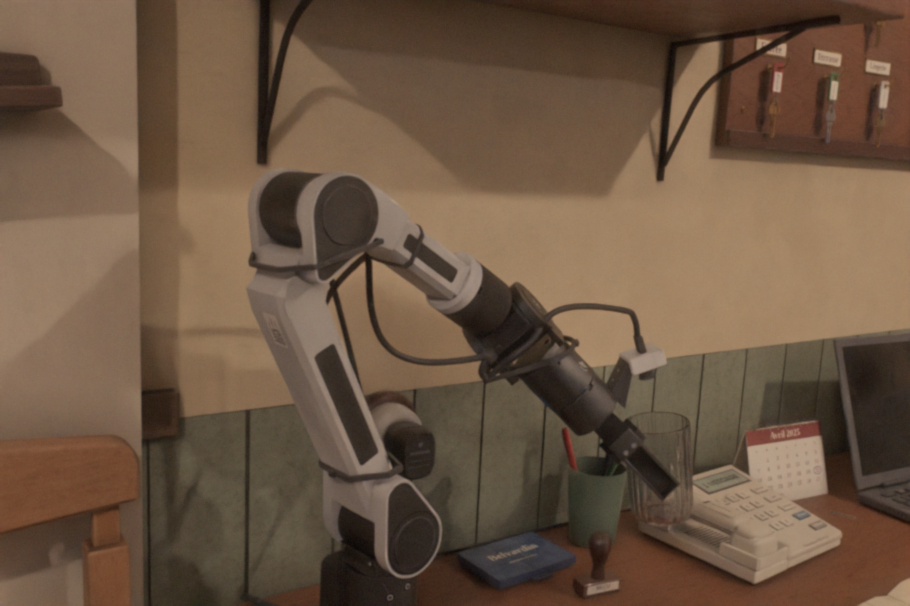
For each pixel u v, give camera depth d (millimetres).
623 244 1088
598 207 1055
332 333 650
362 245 633
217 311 807
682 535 1026
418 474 866
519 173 979
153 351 779
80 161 673
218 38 768
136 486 678
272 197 642
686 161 1129
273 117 808
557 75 987
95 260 691
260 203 653
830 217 1328
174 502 814
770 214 1244
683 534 1029
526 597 900
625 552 1018
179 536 822
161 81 746
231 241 804
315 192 601
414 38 877
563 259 1036
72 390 697
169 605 828
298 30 808
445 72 904
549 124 992
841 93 1263
